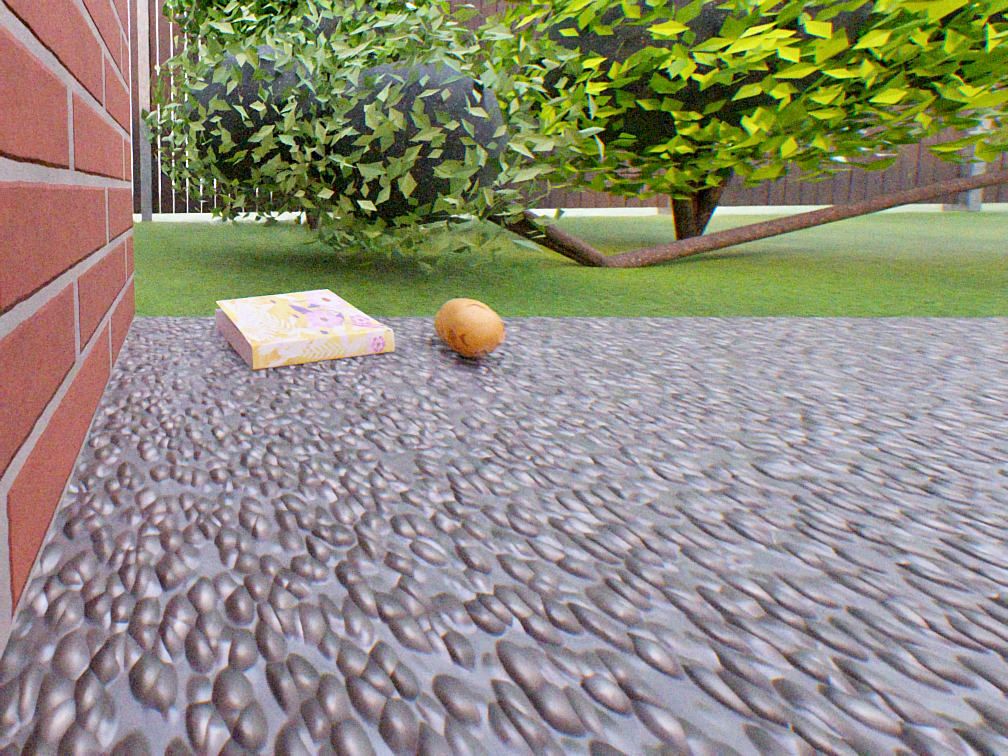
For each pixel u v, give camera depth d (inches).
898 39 25.02
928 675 5.56
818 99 27.79
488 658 5.84
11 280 6.46
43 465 7.78
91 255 12.02
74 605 6.68
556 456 10.18
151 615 6.50
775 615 6.36
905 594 6.65
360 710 5.28
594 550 7.54
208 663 5.83
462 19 23.96
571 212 104.54
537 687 5.49
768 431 11.07
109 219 14.99
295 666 5.78
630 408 12.32
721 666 5.70
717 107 31.58
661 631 6.16
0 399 6.02
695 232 45.96
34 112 7.55
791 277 29.05
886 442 10.53
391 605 6.60
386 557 7.46
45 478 7.88
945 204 90.56
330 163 31.92
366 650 5.96
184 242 54.54
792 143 29.26
